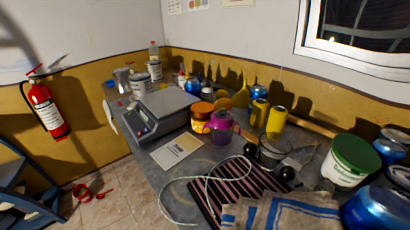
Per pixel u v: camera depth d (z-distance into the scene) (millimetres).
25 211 732
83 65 906
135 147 465
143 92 703
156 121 483
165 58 1305
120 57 1058
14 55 619
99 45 924
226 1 635
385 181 235
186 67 1132
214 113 437
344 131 458
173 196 326
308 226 216
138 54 1138
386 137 285
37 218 771
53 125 777
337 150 276
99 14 832
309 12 442
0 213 730
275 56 579
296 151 426
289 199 274
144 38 1113
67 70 844
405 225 144
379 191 172
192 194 327
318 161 384
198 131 507
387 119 327
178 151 446
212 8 718
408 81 281
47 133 876
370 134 379
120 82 817
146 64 921
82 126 1057
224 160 414
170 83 946
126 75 821
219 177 364
